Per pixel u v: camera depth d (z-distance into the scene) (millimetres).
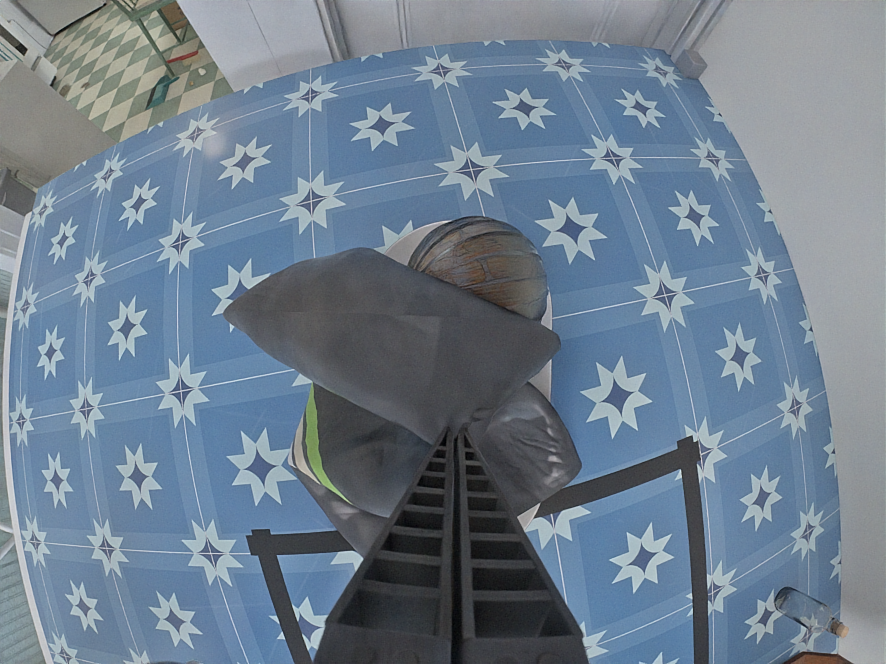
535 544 312
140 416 321
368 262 222
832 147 270
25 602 562
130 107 1408
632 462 329
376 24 518
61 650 239
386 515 195
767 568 300
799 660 259
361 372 179
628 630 290
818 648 268
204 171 384
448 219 374
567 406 339
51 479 294
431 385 170
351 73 419
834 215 295
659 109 424
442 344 177
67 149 919
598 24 574
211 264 359
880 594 226
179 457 315
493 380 161
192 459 316
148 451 314
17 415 307
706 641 282
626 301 362
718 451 331
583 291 362
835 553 300
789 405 343
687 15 375
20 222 606
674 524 315
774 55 296
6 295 732
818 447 332
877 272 252
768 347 357
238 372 336
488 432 312
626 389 344
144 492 304
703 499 321
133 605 271
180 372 334
